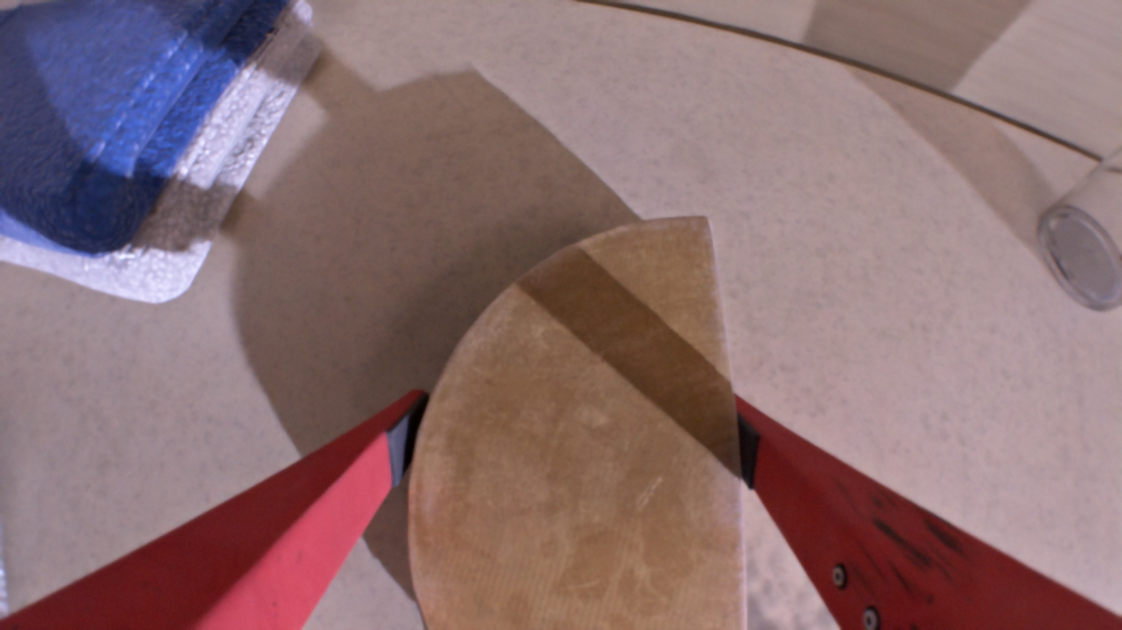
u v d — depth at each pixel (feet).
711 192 0.535
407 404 0.376
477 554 0.314
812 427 0.438
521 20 0.647
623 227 0.414
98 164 0.337
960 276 0.501
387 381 0.454
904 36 0.599
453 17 0.652
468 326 0.474
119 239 0.367
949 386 0.451
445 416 0.353
